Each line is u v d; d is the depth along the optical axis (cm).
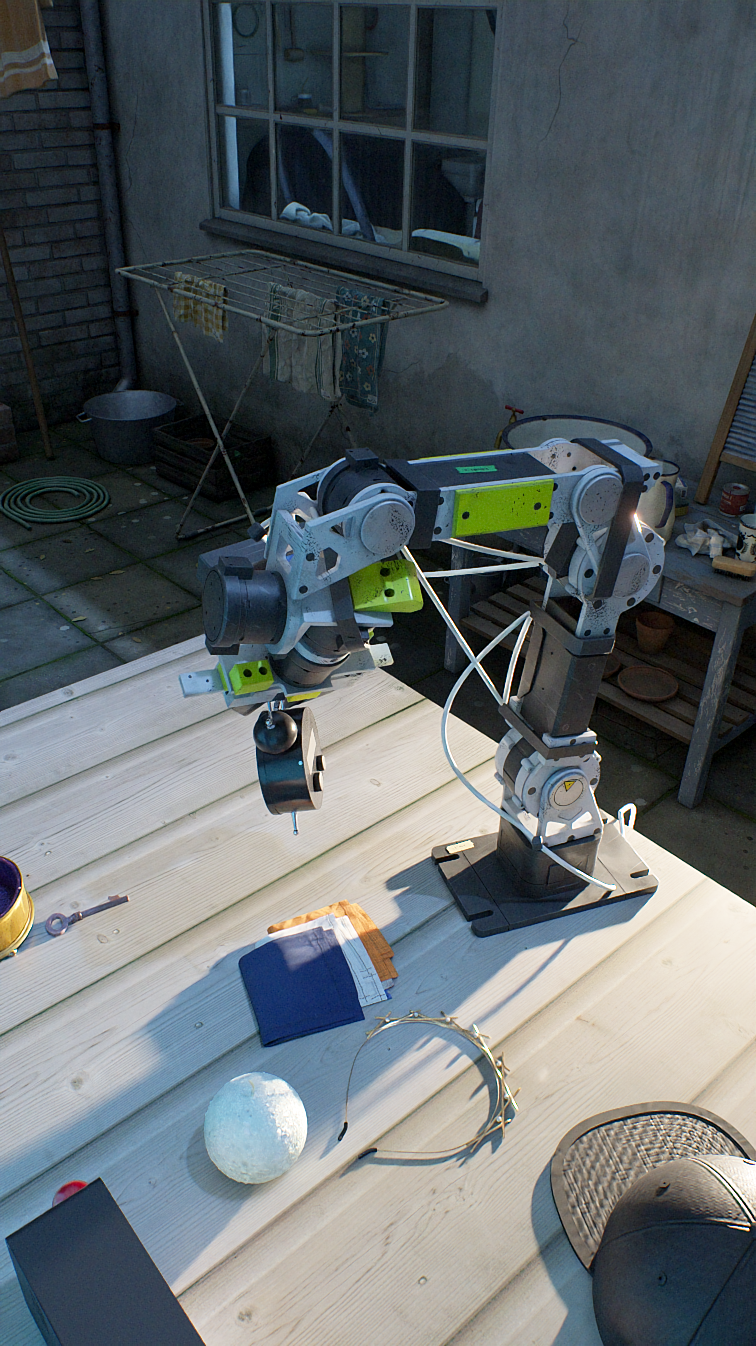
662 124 254.2
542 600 94.9
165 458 424.7
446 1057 90.3
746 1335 63.4
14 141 419.4
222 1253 75.7
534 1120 85.3
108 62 414.2
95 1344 61.7
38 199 435.3
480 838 112.6
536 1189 80.3
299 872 109.1
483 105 564.0
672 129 252.8
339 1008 93.6
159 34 384.4
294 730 95.7
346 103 488.1
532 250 296.0
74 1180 73.4
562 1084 88.2
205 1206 78.6
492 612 304.5
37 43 225.3
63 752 125.5
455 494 76.9
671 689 270.4
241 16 459.8
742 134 240.8
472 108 570.0
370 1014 93.9
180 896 105.8
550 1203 79.4
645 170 261.8
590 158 272.0
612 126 264.1
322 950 97.9
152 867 109.2
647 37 249.1
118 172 437.0
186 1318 63.1
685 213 258.1
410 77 309.4
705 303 262.8
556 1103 86.7
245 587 76.2
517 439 278.8
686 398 276.6
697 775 254.9
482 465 81.6
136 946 100.1
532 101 278.6
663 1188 72.0
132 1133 83.6
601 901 105.3
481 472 80.4
